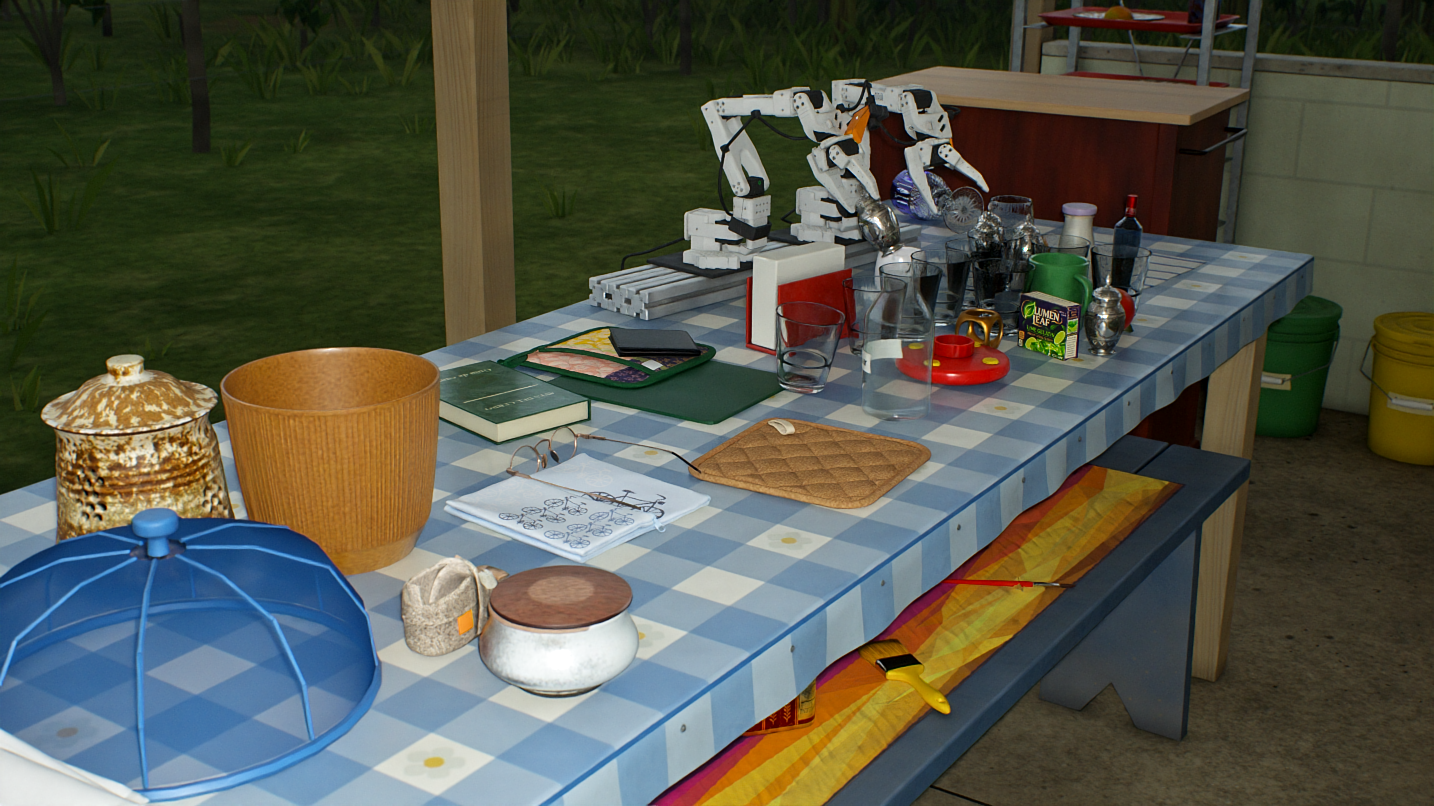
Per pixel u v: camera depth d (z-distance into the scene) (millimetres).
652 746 1190
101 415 1353
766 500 1605
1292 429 4052
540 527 1491
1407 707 2750
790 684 1348
